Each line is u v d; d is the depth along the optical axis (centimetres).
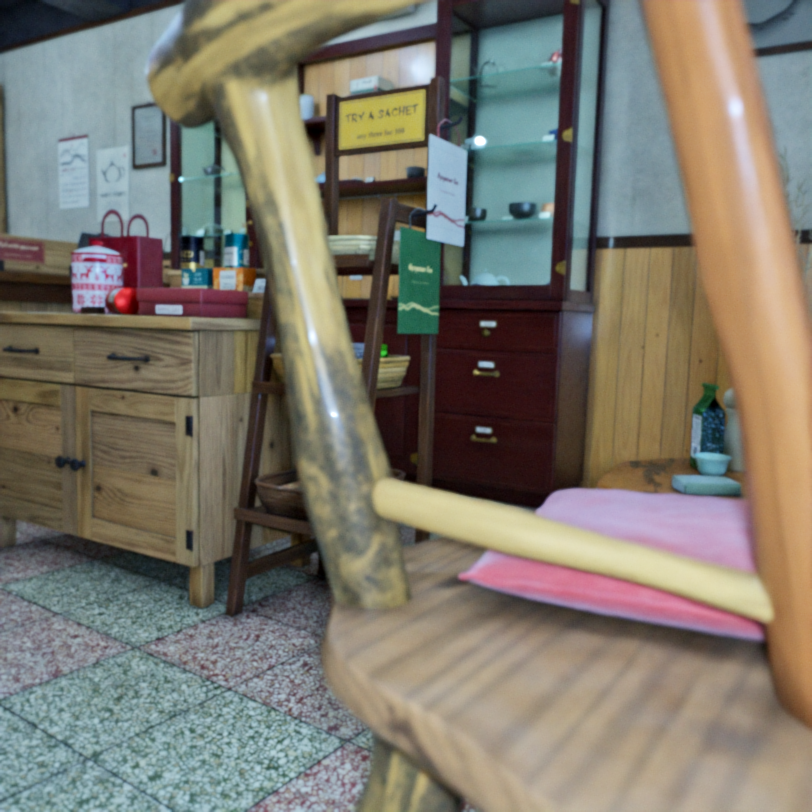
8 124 518.4
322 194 370.4
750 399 44.9
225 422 189.1
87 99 473.9
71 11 447.9
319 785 117.8
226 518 192.2
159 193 447.2
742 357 44.2
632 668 56.2
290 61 58.5
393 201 170.6
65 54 481.5
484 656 57.5
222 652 163.6
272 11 53.7
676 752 45.2
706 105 40.1
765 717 49.6
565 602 64.0
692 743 46.2
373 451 66.6
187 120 70.4
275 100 61.3
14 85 511.5
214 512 188.4
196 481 182.6
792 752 45.5
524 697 51.3
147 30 441.6
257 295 199.1
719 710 50.3
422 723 48.7
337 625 62.6
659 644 60.7
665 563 54.6
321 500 65.7
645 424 309.2
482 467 306.6
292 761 124.0
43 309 358.1
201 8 57.7
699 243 44.2
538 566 64.7
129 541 195.7
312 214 63.8
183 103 67.9
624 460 314.8
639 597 61.2
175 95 67.5
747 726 48.4
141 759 123.3
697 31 39.0
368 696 52.9
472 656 57.5
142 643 166.9
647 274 304.1
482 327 301.6
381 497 65.7
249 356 194.5
